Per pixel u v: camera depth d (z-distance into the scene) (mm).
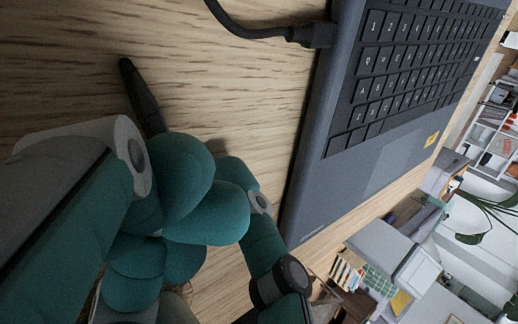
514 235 4787
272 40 136
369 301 3249
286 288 102
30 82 83
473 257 5236
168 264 90
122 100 103
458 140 4931
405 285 2318
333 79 159
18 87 82
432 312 4066
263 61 139
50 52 83
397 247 2423
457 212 5332
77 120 96
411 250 2372
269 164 183
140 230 75
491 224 4636
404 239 2435
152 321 91
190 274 96
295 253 287
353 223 374
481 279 4941
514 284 4846
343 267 3219
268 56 139
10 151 88
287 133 180
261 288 108
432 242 4315
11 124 85
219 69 124
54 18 80
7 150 87
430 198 5622
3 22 74
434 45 228
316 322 2016
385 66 189
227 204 86
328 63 155
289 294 101
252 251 114
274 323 93
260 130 161
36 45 80
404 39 189
